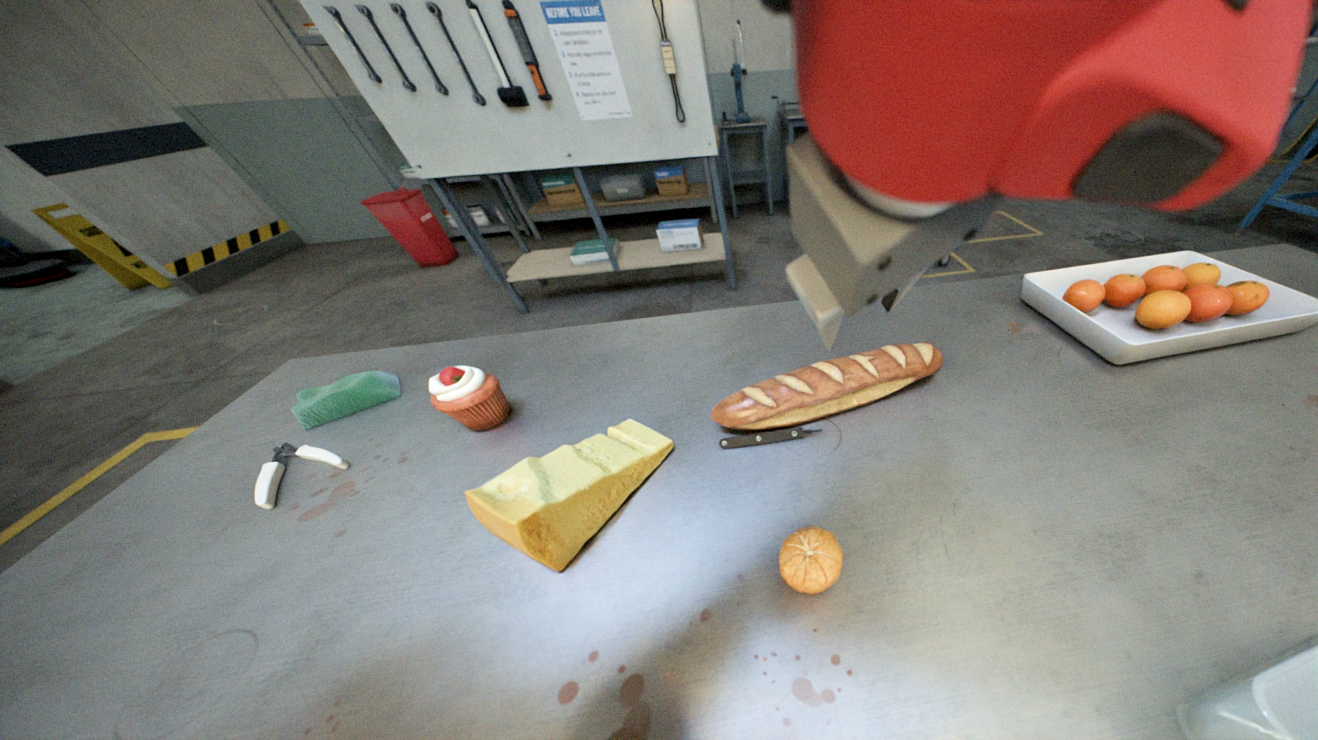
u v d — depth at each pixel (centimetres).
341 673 28.3
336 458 42.5
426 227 308.3
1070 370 50.1
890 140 8.9
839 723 25.0
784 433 42.5
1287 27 8.1
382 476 41.8
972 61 6.9
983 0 6.1
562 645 29.0
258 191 347.5
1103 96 7.6
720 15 314.9
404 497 39.6
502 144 187.4
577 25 162.9
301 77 301.9
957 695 25.8
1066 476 38.2
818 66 8.7
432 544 35.6
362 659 28.9
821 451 41.8
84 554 36.3
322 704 26.9
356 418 48.9
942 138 8.5
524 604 31.3
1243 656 26.8
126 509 39.9
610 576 32.7
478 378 43.7
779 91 356.8
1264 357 50.5
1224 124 8.0
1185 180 9.3
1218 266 62.2
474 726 25.7
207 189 315.7
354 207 367.6
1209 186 9.4
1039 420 43.9
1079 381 48.5
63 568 35.3
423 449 44.5
